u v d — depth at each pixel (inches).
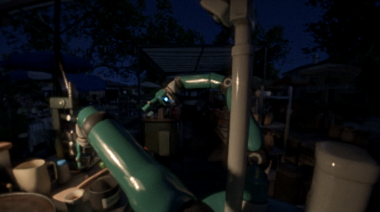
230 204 15.08
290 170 58.78
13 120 99.65
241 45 12.84
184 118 311.19
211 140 165.88
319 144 10.98
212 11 13.61
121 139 12.32
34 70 140.69
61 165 25.48
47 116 131.86
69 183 25.78
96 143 12.35
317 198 9.29
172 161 112.58
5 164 19.62
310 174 90.87
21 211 13.89
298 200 57.90
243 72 13.17
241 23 12.68
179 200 9.42
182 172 96.70
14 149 99.38
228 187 15.17
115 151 11.43
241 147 14.05
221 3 12.94
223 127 174.70
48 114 133.01
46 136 118.58
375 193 51.80
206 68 197.70
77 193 20.67
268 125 75.09
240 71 13.26
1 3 32.63
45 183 21.19
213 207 19.95
